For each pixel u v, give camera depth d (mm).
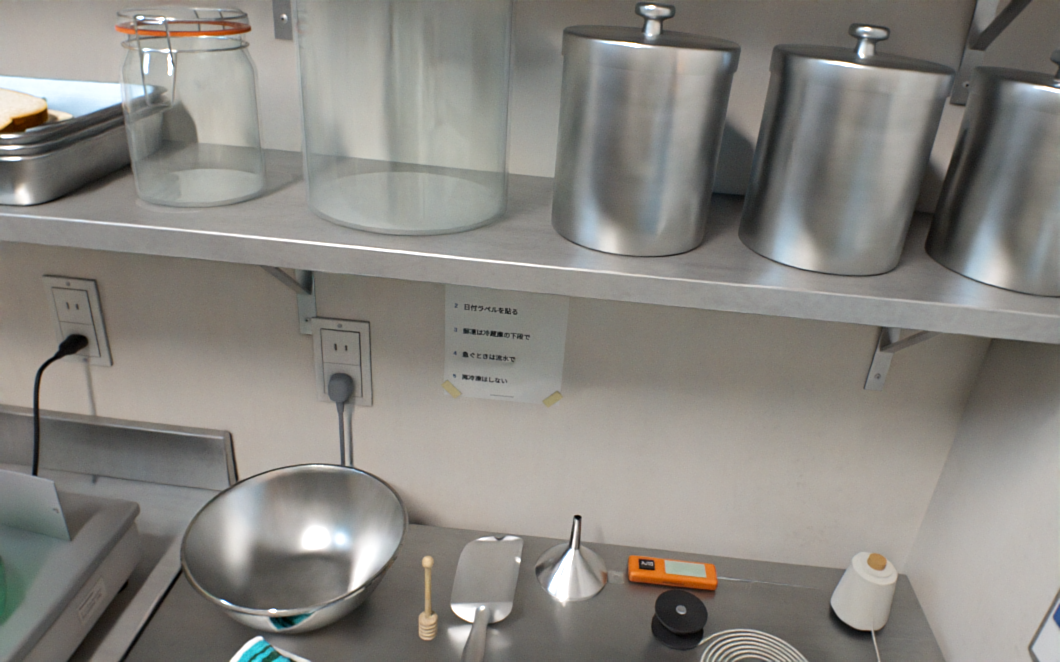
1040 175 561
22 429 976
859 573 851
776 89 590
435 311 885
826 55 555
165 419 980
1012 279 598
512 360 908
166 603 825
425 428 962
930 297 575
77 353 933
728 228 690
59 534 759
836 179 568
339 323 892
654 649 827
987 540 822
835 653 839
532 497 1002
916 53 727
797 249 601
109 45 769
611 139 566
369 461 991
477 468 986
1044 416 743
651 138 560
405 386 935
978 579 830
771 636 853
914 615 898
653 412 931
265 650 717
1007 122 568
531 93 766
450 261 574
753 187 630
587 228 605
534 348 899
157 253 586
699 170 588
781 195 598
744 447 946
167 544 905
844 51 589
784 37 729
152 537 913
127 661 752
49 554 742
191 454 975
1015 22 707
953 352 869
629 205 584
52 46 772
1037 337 573
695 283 570
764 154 610
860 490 964
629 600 887
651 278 570
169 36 548
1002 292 598
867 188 567
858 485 961
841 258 593
